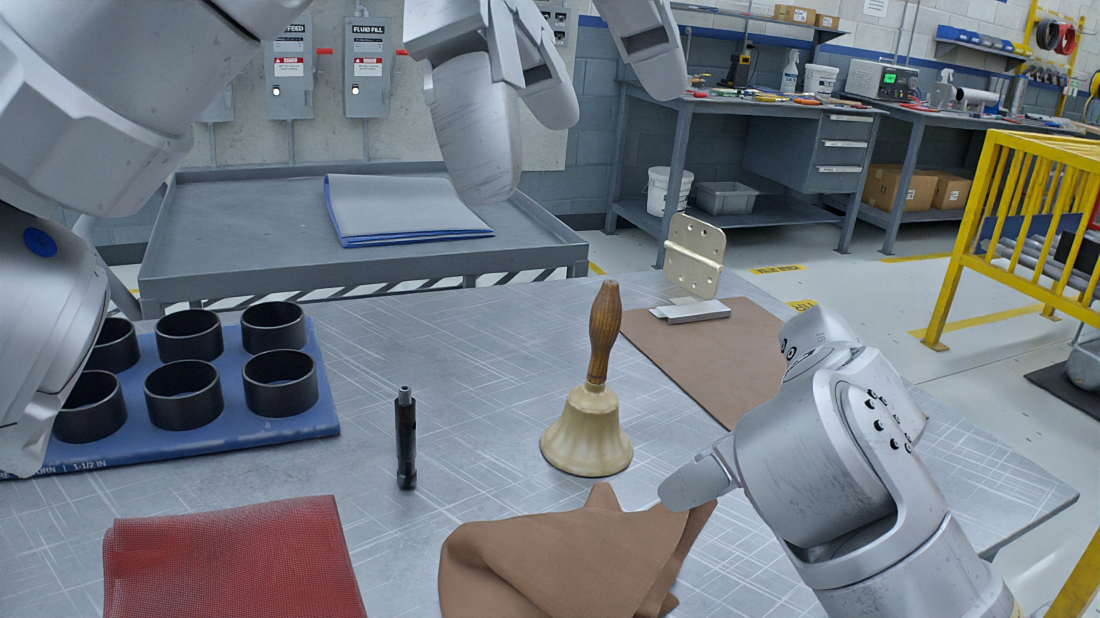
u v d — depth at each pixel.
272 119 2.913
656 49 0.291
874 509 0.212
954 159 5.209
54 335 0.131
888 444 0.214
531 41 0.289
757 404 0.665
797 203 4.296
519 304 0.844
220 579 0.399
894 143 4.821
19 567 0.384
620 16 0.267
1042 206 5.414
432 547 0.460
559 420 0.572
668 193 3.370
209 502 0.473
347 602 0.400
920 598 0.199
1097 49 5.554
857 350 0.277
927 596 0.199
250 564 0.410
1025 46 4.882
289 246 1.097
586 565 0.429
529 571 0.416
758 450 0.230
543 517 0.465
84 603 0.370
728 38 3.863
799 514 0.220
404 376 0.665
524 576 0.415
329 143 3.179
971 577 0.203
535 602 0.406
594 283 0.927
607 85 3.678
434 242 1.169
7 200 0.120
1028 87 5.283
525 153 3.628
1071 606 1.375
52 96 0.108
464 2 0.177
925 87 4.725
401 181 1.387
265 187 1.403
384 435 0.574
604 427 0.549
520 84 0.190
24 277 0.127
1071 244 2.321
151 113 0.127
